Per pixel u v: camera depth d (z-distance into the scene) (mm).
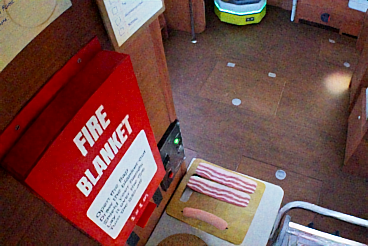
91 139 278
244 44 2516
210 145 1837
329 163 1640
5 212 237
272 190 697
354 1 2159
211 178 725
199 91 2170
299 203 744
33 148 225
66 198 263
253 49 2455
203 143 1853
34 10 208
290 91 2076
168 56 2501
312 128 1831
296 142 1775
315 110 1930
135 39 372
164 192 661
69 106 254
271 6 2980
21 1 192
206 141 1861
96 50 303
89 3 270
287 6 2865
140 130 371
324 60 2285
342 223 1376
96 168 300
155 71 452
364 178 1530
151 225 644
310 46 2430
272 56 2369
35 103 243
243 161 1732
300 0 2491
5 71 203
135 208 426
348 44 2423
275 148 1765
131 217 421
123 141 339
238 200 677
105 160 313
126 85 310
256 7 2545
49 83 253
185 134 1916
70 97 262
